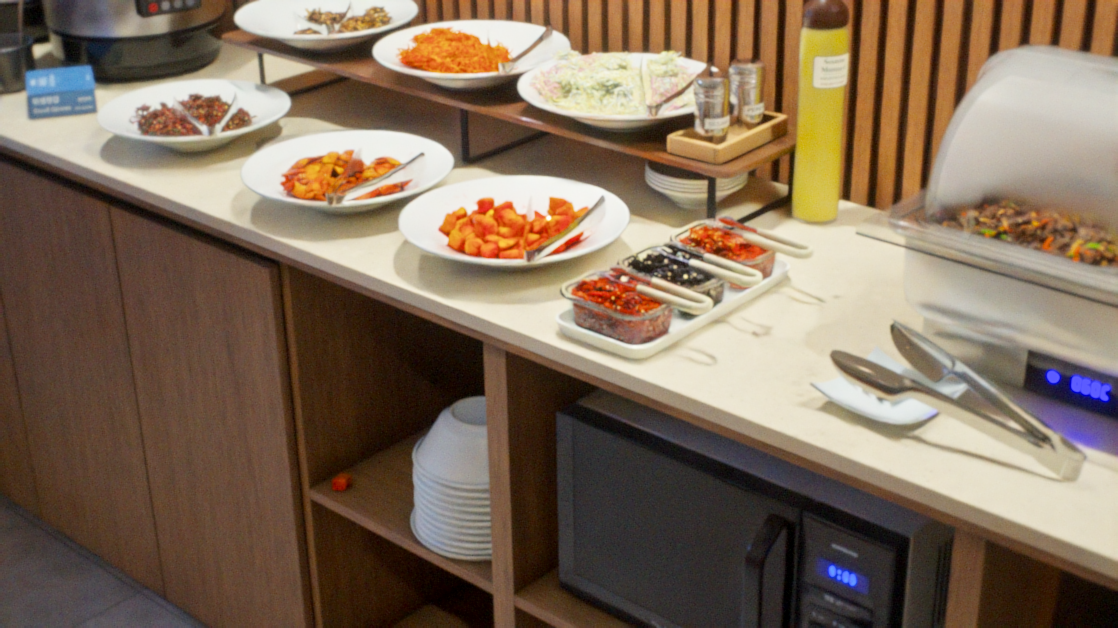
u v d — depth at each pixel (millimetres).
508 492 2220
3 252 2962
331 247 2283
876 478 1715
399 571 2786
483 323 2067
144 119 2691
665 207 2403
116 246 2678
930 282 1844
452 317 2105
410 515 2486
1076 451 1685
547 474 2272
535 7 2714
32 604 3015
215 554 2799
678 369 1923
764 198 2430
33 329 2983
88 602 3018
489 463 2227
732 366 1928
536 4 2710
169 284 2604
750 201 2420
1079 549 1572
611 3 2599
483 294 2129
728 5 2443
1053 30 2115
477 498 2334
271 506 2619
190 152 2661
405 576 2802
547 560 2330
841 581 1907
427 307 2133
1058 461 1673
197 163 2612
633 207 2405
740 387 1879
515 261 2083
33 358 3022
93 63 2985
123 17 2939
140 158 2639
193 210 2437
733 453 2044
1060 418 1800
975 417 1713
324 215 2395
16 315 3011
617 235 2159
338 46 2767
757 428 1806
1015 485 1673
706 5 2471
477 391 2812
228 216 2397
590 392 2296
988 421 1705
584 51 2682
